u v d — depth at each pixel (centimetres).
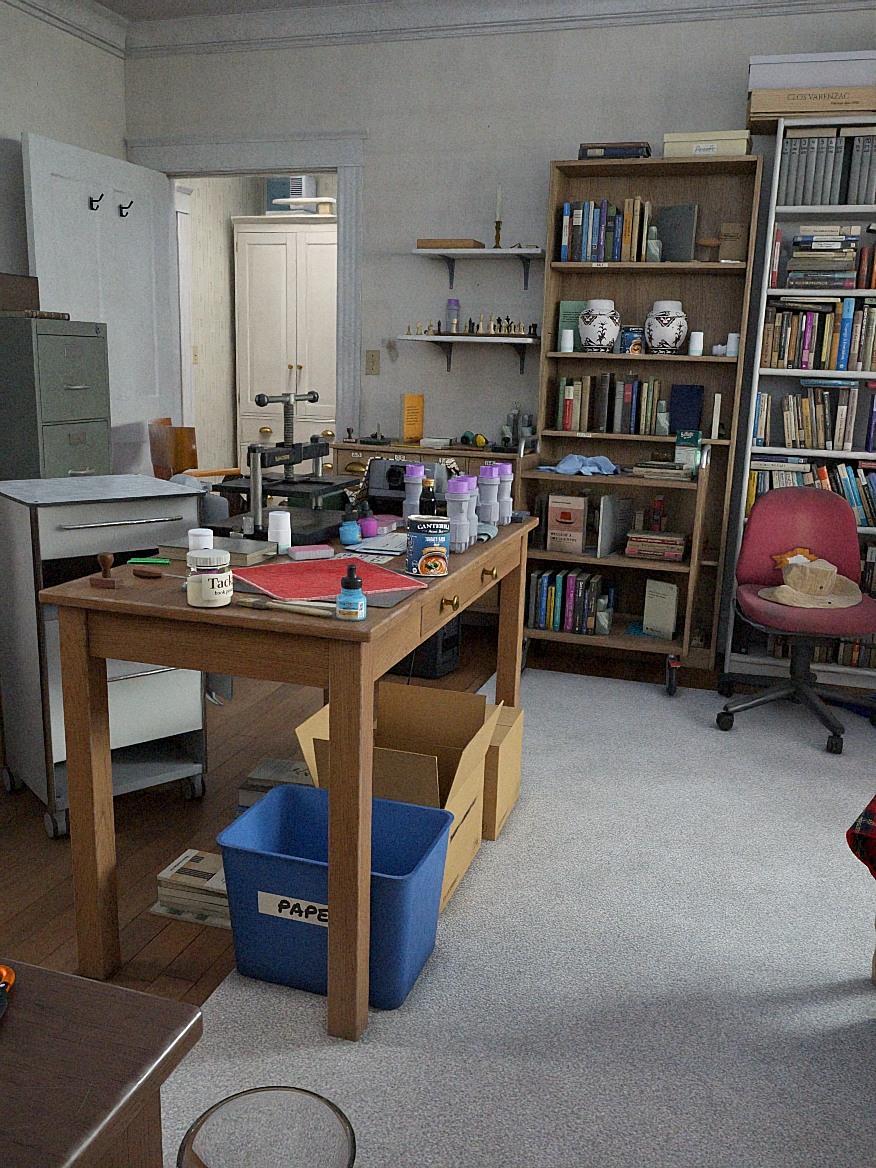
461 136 426.8
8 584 254.6
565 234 395.6
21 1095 50.7
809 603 337.1
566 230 395.2
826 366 374.6
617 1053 180.7
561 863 248.3
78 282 422.6
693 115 397.5
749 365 410.2
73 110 437.5
